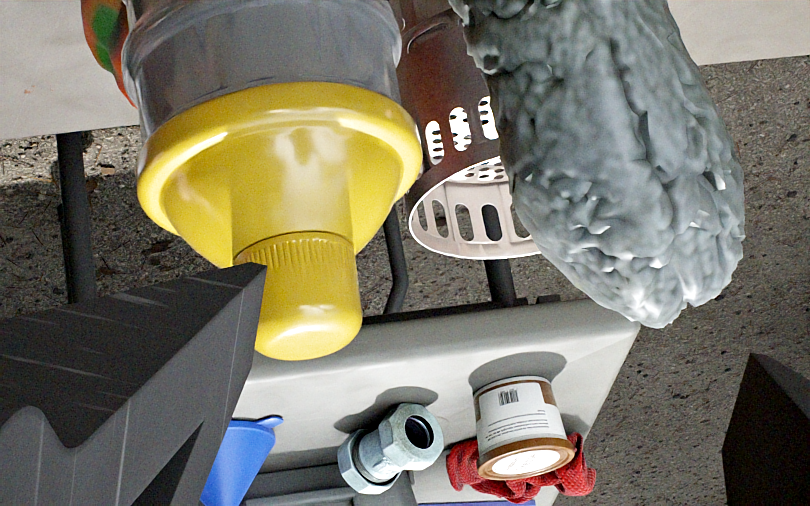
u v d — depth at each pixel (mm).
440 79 652
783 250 3547
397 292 2858
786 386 150
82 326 131
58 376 119
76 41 718
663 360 3997
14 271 3070
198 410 142
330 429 1782
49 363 121
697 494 5045
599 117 325
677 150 329
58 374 119
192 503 149
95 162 2771
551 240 335
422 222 3162
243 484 1727
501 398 1724
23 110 758
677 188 329
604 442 4464
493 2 333
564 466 1889
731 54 815
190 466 144
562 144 327
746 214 3360
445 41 656
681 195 329
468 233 3234
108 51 635
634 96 325
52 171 2780
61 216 2871
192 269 3177
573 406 1841
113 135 2712
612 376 1781
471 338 1660
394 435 1717
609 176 326
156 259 3109
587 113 325
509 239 714
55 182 2807
